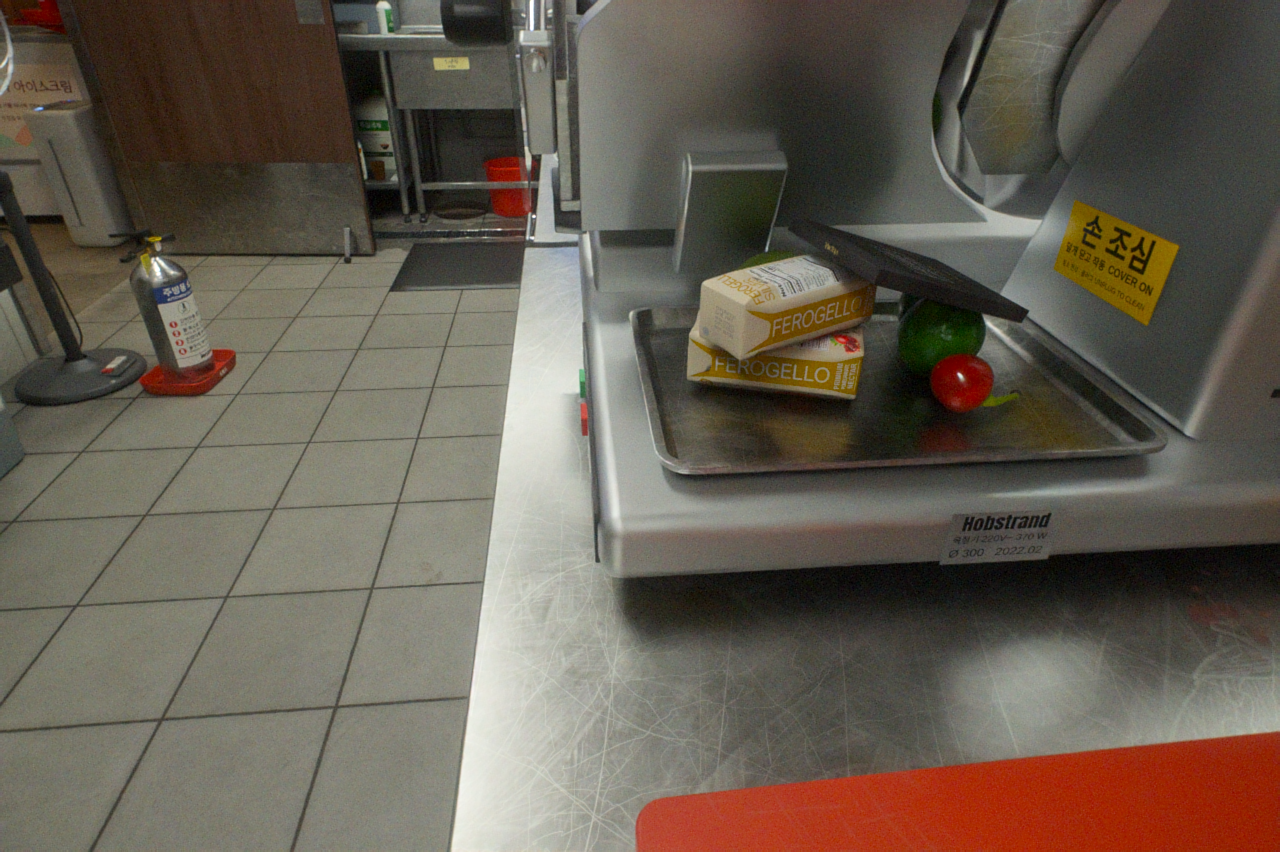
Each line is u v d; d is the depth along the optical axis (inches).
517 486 19.41
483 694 13.87
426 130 169.74
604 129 19.02
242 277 125.89
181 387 90.31
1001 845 10.98
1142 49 17.83
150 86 120.19
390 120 142.99
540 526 18.03
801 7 16.82
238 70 119.15
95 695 54.00
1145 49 17.67
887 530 14.98
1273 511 15.62
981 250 25.00
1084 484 15.55
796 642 14.98
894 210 22.03
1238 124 15.32
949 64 18.71
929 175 21.05
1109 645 15.00
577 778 12.45
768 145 19.80
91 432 84.06
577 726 13.29
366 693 54.19
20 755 49.95
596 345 21.23
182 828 45.76
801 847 10.92
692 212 20.53
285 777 48.61
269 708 53.08
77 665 56.28
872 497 15.11
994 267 25.36
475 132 170.85
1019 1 17.10
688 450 16.45
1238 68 15.29
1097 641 15.08
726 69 17.91
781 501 14.97
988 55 18.15
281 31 116.40
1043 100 19.32
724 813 11.35
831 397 18.05
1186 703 13.84
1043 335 21.88
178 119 122.78
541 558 17.06
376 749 50.35
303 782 48.32
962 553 15.43
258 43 117.22
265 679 55.22
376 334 106.90
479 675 14.24
